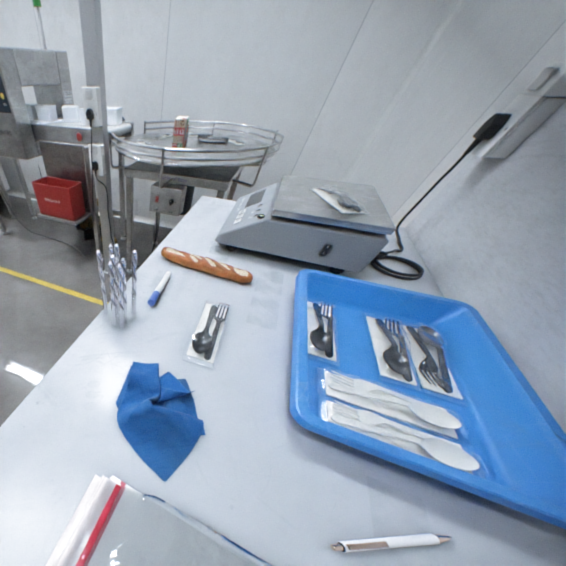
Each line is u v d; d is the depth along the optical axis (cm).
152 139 143.5
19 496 26.1
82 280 182.4
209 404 33.2
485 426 30.0
